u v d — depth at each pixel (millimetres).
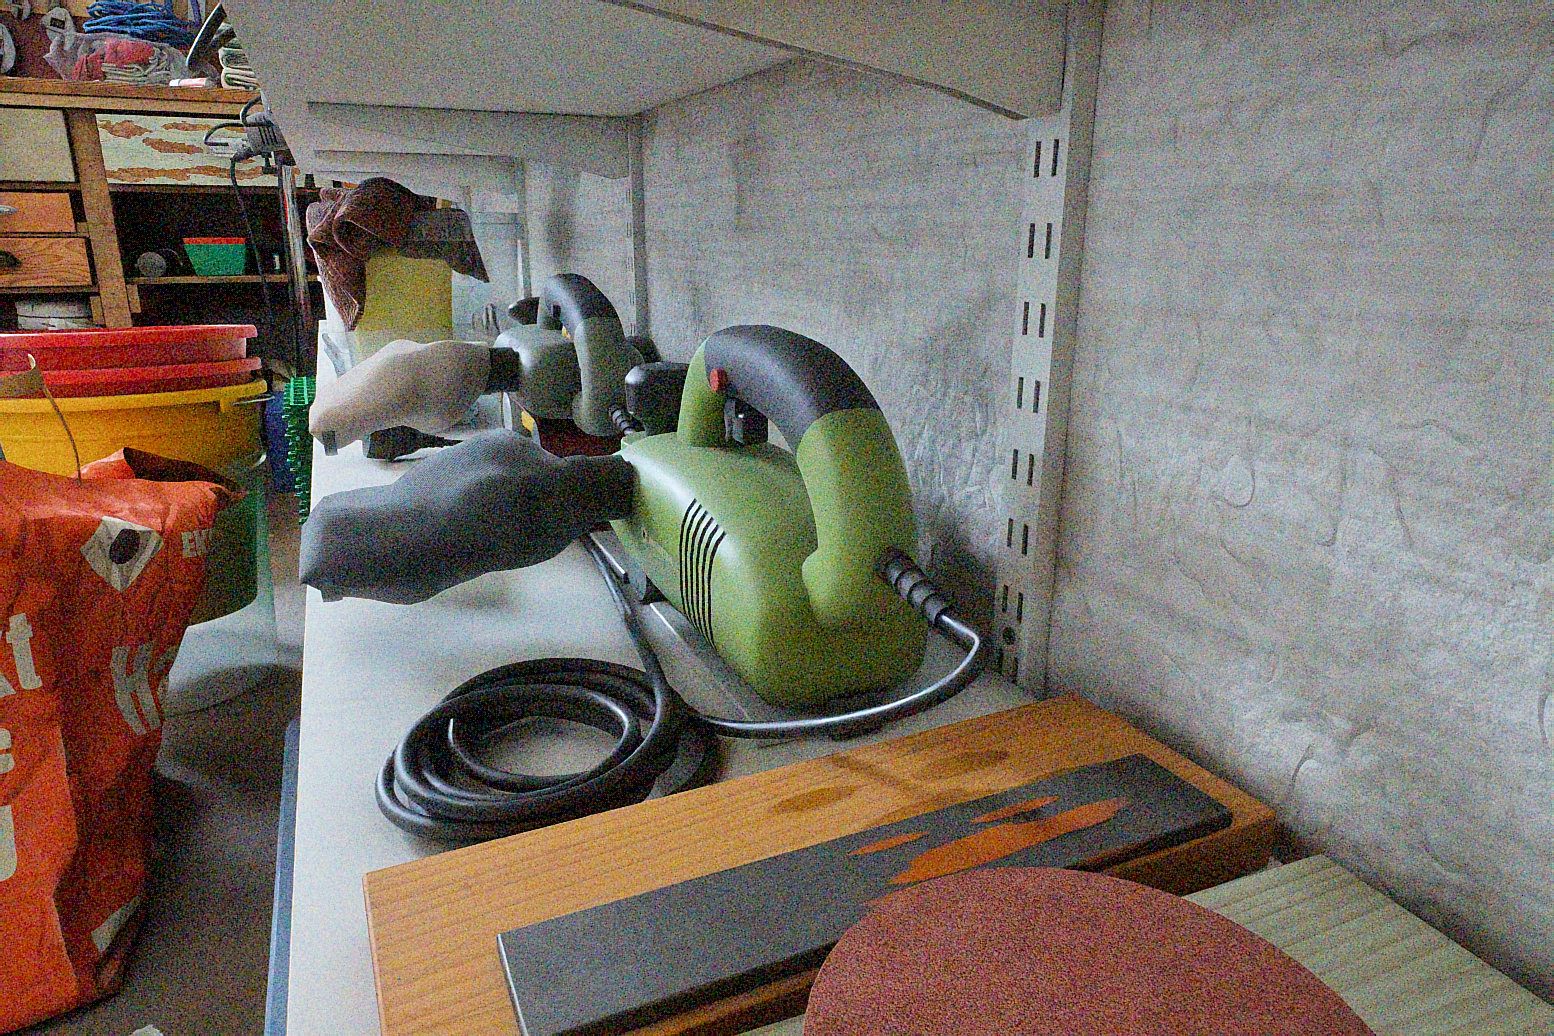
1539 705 261
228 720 1197
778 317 682
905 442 545
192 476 1078
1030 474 430
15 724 739
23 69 2536
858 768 343
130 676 868
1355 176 292
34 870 737
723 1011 237
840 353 604
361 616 527
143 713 867
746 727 372
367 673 461
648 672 409
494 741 401
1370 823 310
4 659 732
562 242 1280
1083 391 409
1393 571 294
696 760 388
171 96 2208
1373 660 303
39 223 2194
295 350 2285
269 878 909
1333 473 309
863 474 363
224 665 1345
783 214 657
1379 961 255
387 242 1159
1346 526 307
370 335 1240
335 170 1890
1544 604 257
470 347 744
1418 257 277
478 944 258
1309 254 308
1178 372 361
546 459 508
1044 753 353
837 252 593
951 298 489
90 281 2250
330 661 473
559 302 749
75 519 812
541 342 771
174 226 2772
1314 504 316
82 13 2555
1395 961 255
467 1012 236
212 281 2377
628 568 560
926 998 223
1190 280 352
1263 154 319
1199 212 345
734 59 591
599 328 702
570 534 503
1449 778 286
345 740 401
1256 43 317
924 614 339
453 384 717
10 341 1066
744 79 691
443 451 496
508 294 1717
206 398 1158
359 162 1382
